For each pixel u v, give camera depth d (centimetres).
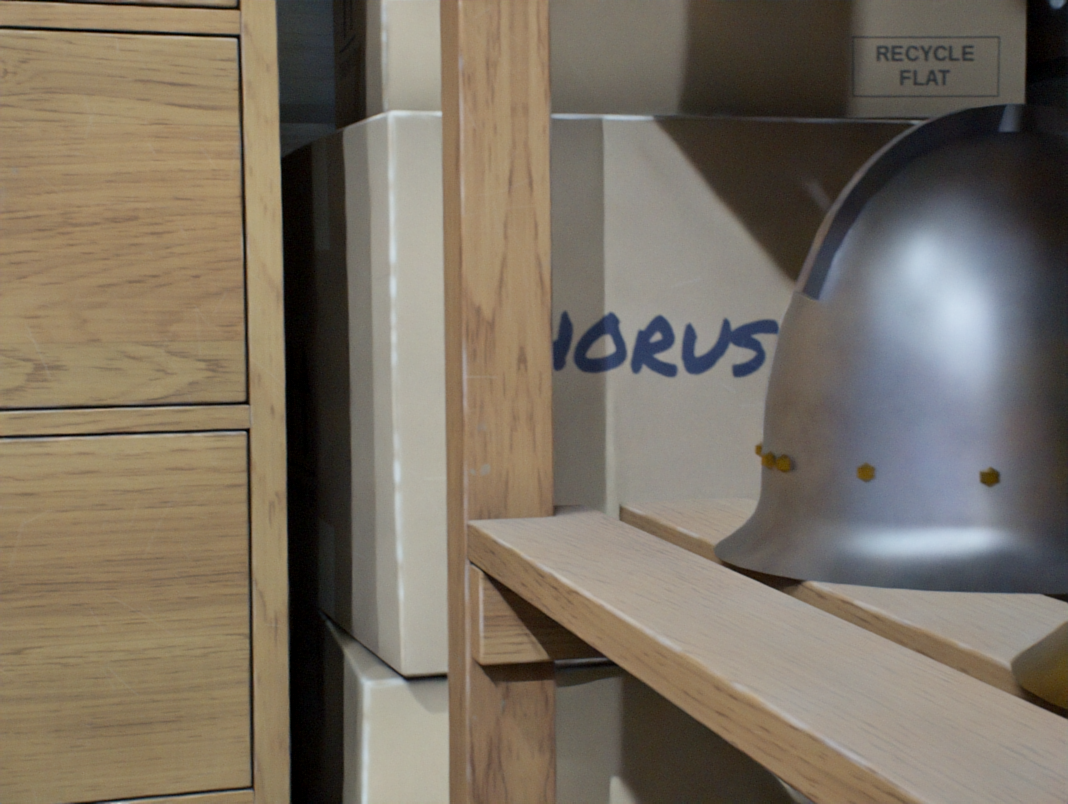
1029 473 68.6
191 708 96.5
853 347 71.2
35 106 92.9
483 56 85.9
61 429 94.1
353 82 123.2
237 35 95.5
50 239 93.4
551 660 86.2
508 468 87.4
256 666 97.2
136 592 95.5
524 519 87.3
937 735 47.0
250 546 97.9
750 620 62.1
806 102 107.8
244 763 97.4
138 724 95.9
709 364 103.7
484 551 83.5
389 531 100.0
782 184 104.1
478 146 86.1
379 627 103.3
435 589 99.5
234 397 96.1
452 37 86.9
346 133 106.9
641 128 101.2
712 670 54.7
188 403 95.7
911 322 70.1
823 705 50.2
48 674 94.6
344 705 107.8
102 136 93.8
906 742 46.4
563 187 100.2
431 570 99.3
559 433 101.2
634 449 102.6
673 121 101.8
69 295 93.8
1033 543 68.5
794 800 106.0
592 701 103.1
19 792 94.7
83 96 93.4
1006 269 69.7
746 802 105.4
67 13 93.0
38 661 94.5
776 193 104.1
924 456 69.4
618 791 103.7
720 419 104.1
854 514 70.8
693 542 82.3
